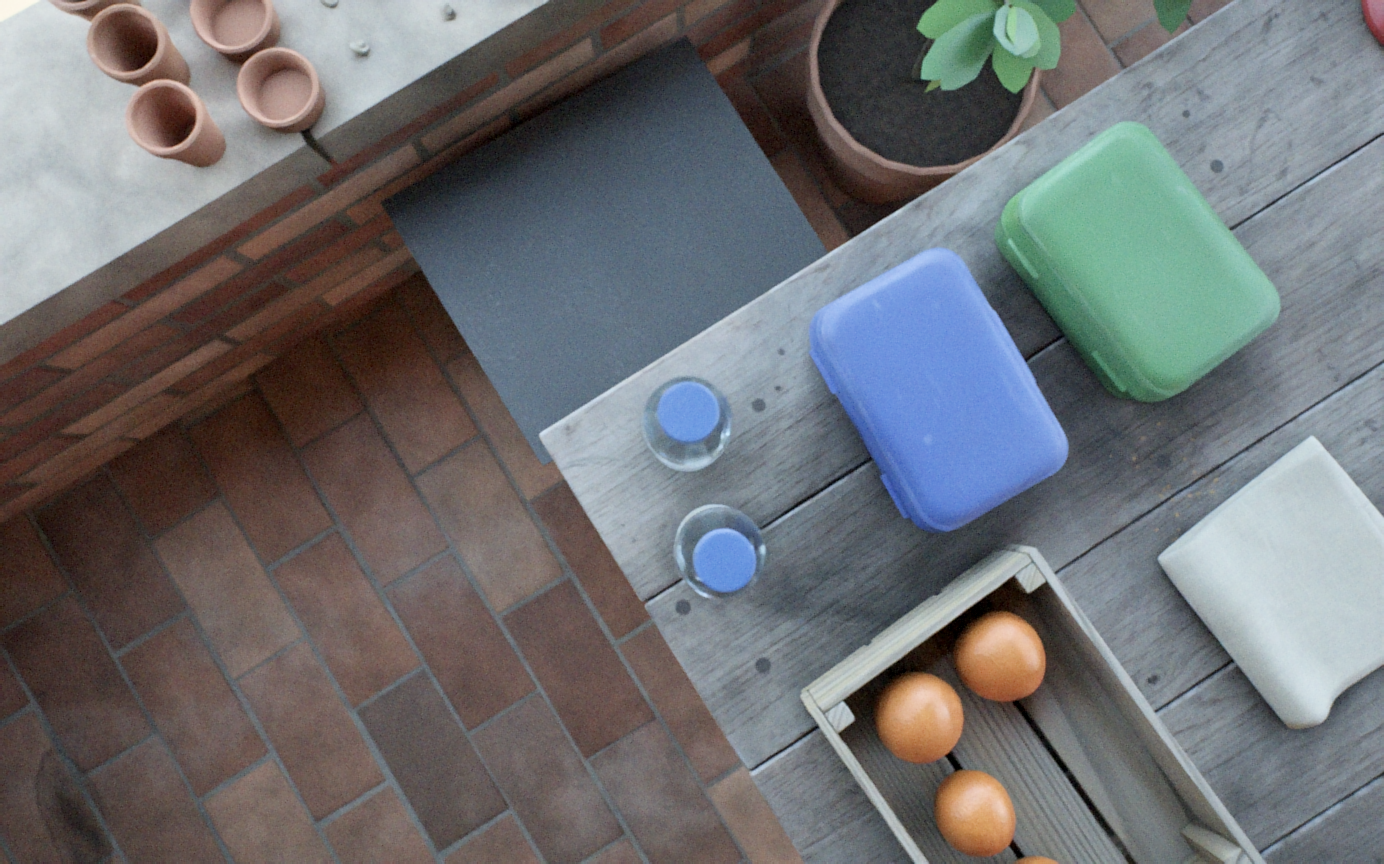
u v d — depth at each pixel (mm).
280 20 968
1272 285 680
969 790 659
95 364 1174
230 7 960
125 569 1468
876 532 733
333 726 1453
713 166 1192
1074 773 706
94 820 1441
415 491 1481
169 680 1456
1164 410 742
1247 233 753
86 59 963
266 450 1484
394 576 1470
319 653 1464
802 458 737
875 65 1259
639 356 1151
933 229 751
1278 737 723
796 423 739
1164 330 671
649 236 1172
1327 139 759
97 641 1459
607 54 1202
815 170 1523
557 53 1129
